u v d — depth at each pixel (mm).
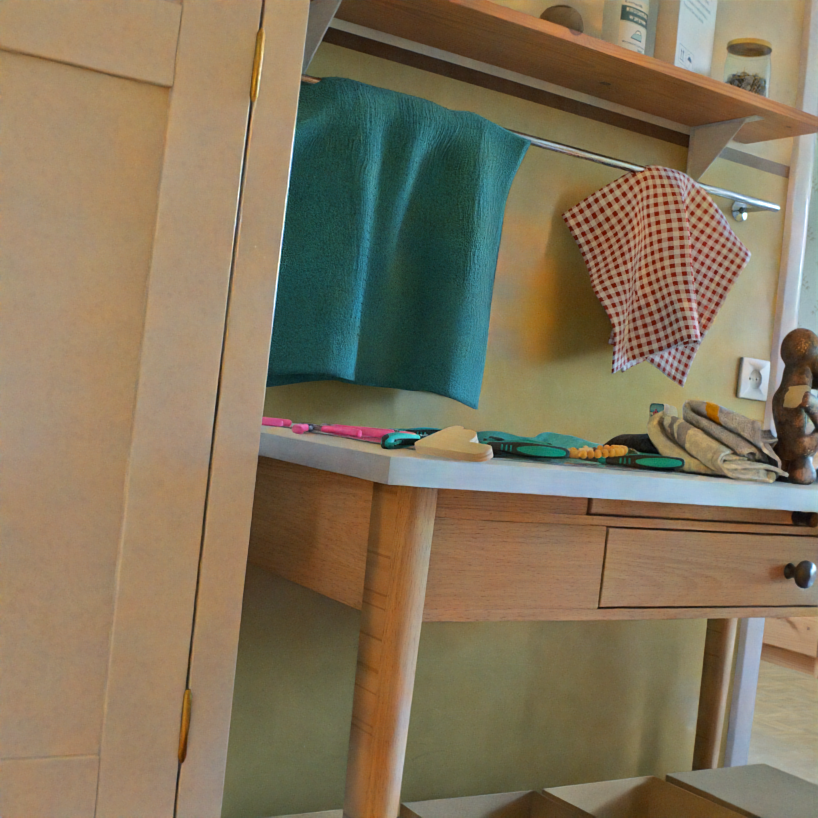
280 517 1308
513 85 1947
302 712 1804
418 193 1762
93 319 1003
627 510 1247
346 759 1851
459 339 1745
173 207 1026
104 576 1021
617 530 1244
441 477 1070
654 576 1276
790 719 3506
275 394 1749
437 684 1936
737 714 2307
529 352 1996
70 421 998
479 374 1794
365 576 1117
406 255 1765
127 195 1012
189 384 1044
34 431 982
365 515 1150
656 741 2212
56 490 994
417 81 1848
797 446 1464
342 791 1850
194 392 1047
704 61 2040
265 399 1741
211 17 1033
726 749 2316
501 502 1160
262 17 1063
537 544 1187
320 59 1755
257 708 1763
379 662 1083
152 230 1026
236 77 1049
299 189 1635
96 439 1011
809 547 1412
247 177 1061
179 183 1027
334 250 1637
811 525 1366
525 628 2027
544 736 2064
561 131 2006
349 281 1644
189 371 1043
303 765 1810
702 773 1917
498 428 1971
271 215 1076
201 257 1042
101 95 994
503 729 2015
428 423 1896
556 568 1202
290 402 1763
